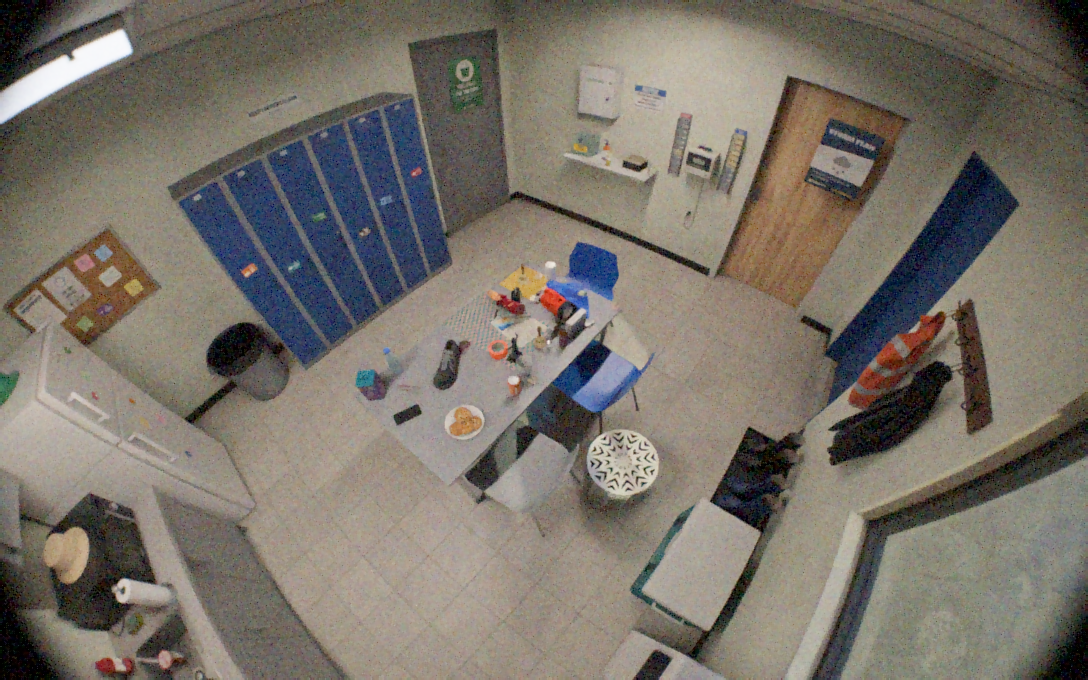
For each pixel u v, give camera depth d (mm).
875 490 1143
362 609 1733
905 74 1490
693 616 1435
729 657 1249
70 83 643
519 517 2160
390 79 2509
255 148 1863
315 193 2197
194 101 1513
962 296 1130
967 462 736
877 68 1584
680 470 2348
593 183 3784
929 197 1845
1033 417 550
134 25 424
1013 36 337
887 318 2220
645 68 2594
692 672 908
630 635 1626
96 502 968
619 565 1959
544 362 2051
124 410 1320
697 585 1532
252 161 1739
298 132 1967
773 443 2437
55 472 867
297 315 2552
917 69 1420
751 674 1019
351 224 2565
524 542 2057
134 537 1059
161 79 1282
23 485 727
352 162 2296
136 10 335
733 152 2622
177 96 1413
